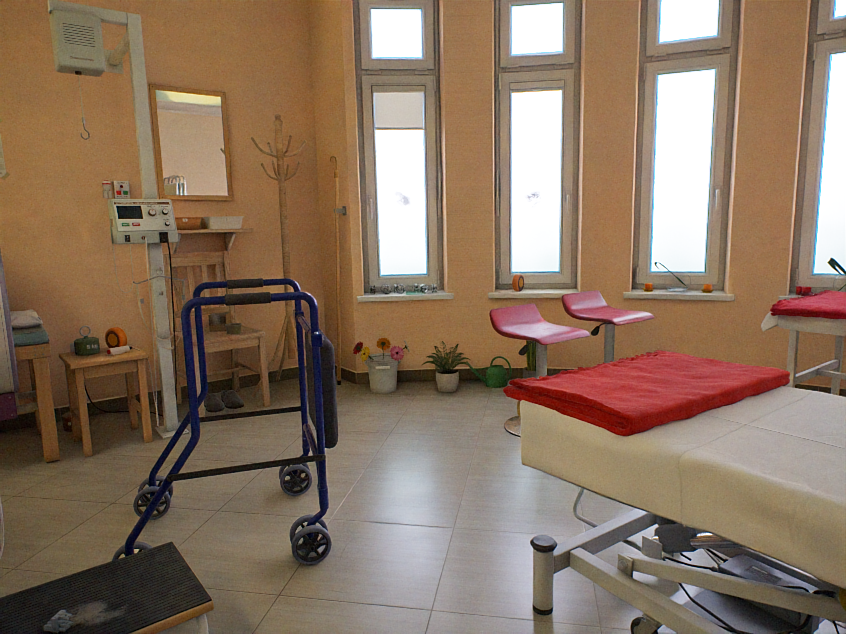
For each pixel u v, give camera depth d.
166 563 1.484
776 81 3.309
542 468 1.508
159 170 3.483
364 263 4.070
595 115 3.670
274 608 1.659
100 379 3.444
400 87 3.878
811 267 3.509
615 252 3.769
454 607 1.646
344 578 1.793
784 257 3.416
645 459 1.230
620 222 3.732
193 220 3.486
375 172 3.960
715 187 3.666
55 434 2.743
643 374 1.657
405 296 3.892
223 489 2.423
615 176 3.697
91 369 2.780
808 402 1.491
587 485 1.379
